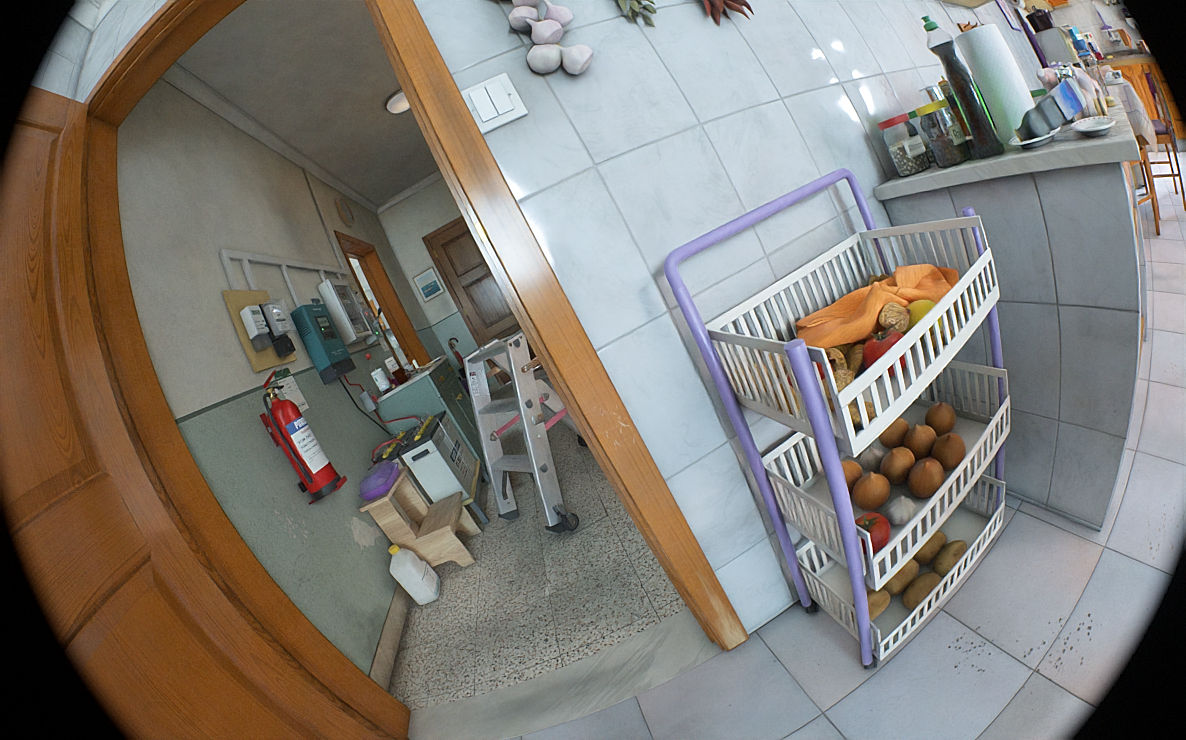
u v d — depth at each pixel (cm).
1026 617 32.0
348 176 354.1
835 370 51.4
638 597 107.2
